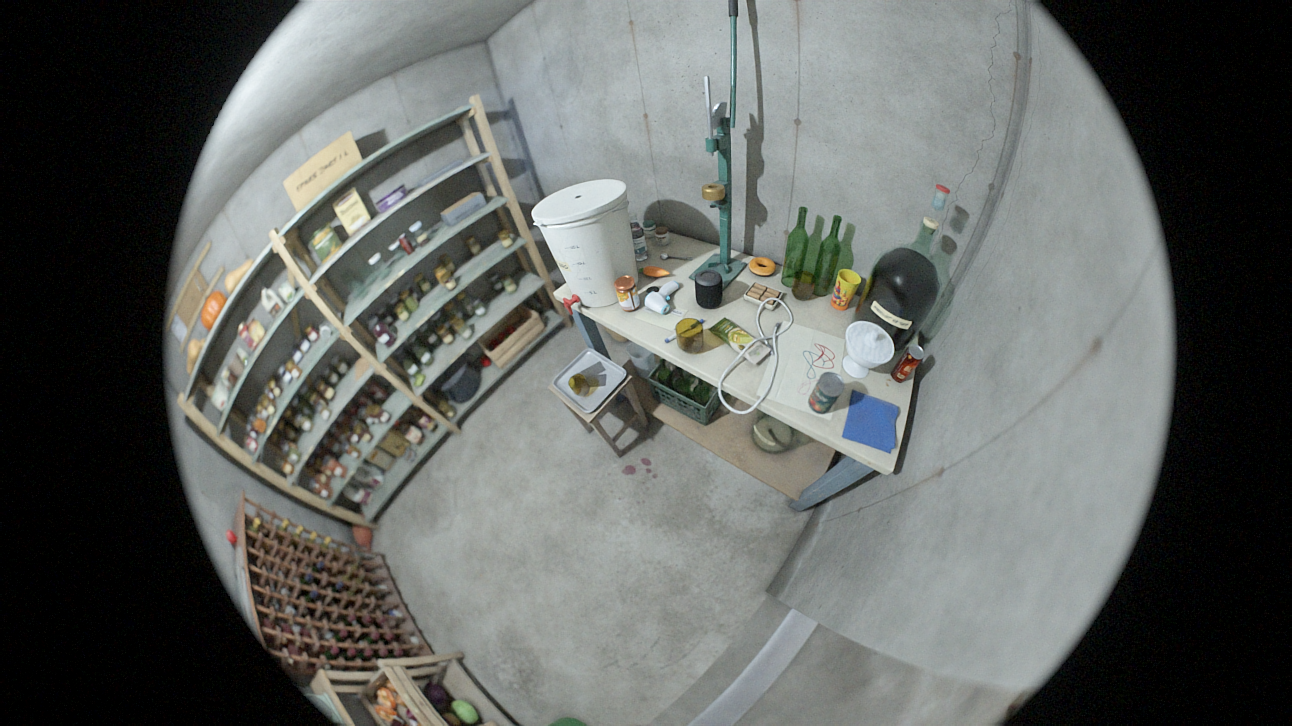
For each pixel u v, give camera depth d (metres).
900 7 0.216
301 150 0.415
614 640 0.906
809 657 0.732
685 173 1.058
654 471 1.481
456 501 1.394
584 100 1.021
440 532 1.248
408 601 0.889
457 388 1.627
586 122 1.119
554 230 0.777
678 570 1.133
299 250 0.628
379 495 1.256
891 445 0.573
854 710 0.429
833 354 0.788
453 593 0.998
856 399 0.673
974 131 0.333
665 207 1.256
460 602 0.968
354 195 0.779
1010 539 0.134
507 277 1.751
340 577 0.549
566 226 0.758
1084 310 0.109
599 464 1.533
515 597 1.036
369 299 0.953
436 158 1.153
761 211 0.984
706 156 0.947
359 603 0.542
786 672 0.703
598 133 1.136
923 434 0.558
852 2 0.284
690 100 0.802
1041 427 0.165
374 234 1.045
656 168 1.120
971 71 0.222
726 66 0.640
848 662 0.654
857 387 0.709
